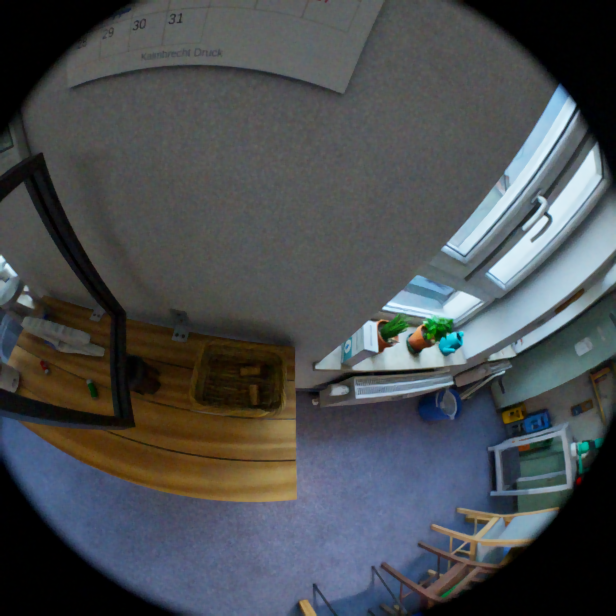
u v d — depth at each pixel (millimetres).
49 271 238
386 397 849
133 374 245
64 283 280
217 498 228
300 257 267
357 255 264
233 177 171
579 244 274
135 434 246
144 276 285
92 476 406
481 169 136
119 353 226
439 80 77
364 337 577
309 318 406
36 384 172
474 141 114
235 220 215
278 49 72
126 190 158
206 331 460
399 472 926
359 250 256
